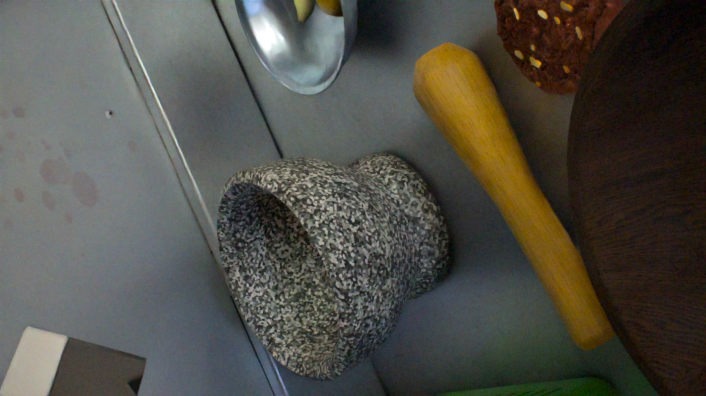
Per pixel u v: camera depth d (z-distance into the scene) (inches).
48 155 35.06
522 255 30.24
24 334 5.57
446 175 31.59
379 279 30.01
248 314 33.74
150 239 35.92
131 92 36.76
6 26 35.40
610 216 23.93
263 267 34.15
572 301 27.68
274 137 37.84
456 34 29.44
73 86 35.93
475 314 32.61
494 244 30.97
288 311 33.99
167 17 37.12
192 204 36.63
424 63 28.47
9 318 33.44
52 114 35.42
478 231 31.31
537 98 27.95
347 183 30.67
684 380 23.64
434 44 30.22
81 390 5.35
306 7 33.24
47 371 5.39
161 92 36.43
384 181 32.23
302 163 31.12
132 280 35.35
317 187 30.20
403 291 31.00
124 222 35.66
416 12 30.36
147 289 35.50
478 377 33.47
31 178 34.67
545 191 28.78
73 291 34.46
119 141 36.20
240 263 33.81
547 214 28.01
